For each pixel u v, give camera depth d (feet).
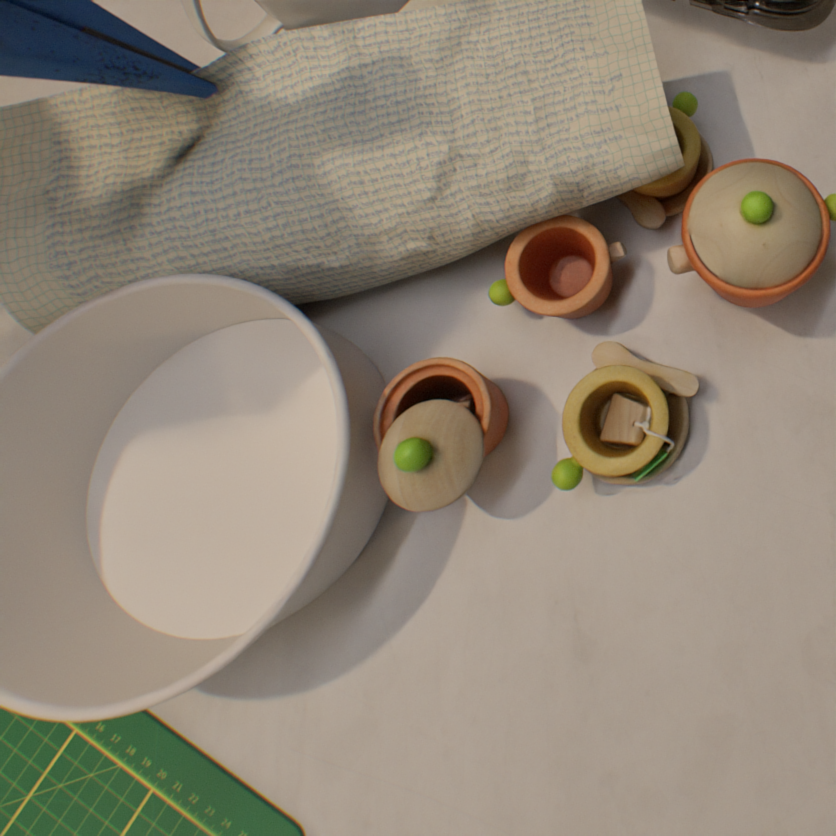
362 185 0.950
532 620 0.991
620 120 0.939
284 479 1.042
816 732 0.937
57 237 0.945
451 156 0.945
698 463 1.061
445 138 0.946
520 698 0.958
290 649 0.984
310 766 0.935
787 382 1.102
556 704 0.954
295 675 0.973
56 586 0.944
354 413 0.943
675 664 0.968
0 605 0.874
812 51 1.318
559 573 1.012
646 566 1.013
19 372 0.929
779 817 0.905
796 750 0.930
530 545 1.026
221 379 1.097
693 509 1.039
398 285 1.171
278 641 0.988
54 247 0.944
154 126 0.990
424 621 0.993
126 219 0.939
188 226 0.940
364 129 0.948
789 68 1.305
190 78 0.934
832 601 0.992
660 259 1.178
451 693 0.961
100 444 1.065
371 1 1.258
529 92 0.957
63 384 0.989
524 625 0.989
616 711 0.950
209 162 0.960
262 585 0.992
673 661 0.969
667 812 0.909
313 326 0.931
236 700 0.963
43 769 0.931
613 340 1.131
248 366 1.103
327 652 0.982
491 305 1.156
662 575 1.008
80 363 0.995
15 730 0.948
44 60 0.751
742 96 1.286
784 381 1.102
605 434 1.004
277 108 0.974
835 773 0.920
